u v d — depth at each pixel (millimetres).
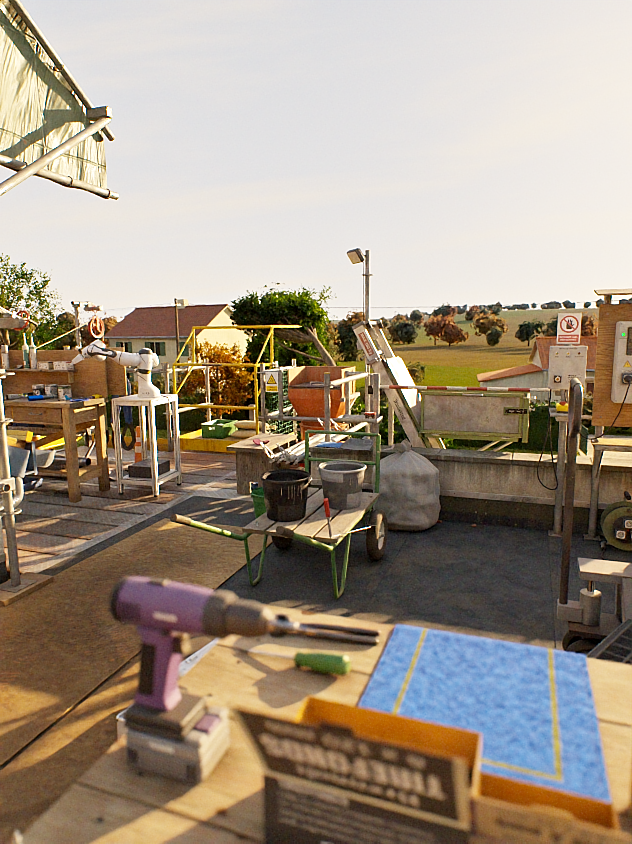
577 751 798
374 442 4416
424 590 3239
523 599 3119
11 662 2568
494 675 973
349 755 546
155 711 777
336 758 560
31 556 3808
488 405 4516
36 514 4690
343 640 1087
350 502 3511
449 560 3653
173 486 5484
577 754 792
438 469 4384
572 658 1018
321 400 6365
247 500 5000
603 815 637
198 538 4070
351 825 616
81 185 3644
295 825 641
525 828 548
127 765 788
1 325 2977
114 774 772
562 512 4122
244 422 7087
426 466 4093
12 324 2951
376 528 3526
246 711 553
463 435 4621
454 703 902
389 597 3160
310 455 4861
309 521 3309
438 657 1028
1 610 3051
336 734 524
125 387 5323
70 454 4933
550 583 3310
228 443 6820
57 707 2255
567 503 2346
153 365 4950
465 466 4311
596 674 980
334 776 591
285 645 1081
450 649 1053
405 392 4812
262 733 576
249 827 687
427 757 498
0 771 1932
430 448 4588
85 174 3765
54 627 2867
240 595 3205
